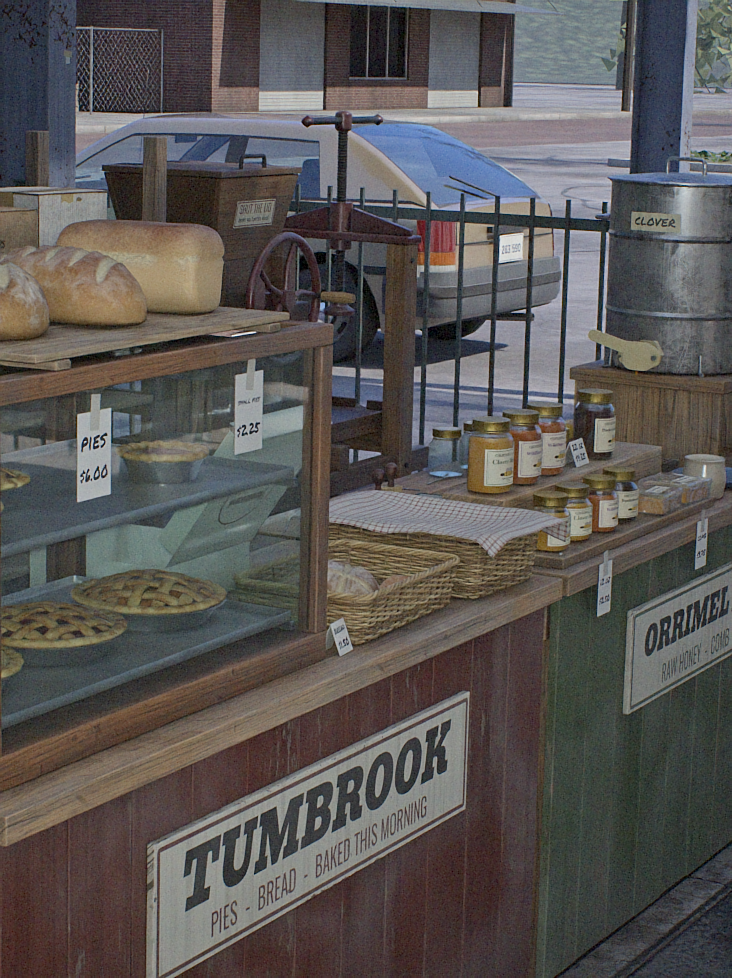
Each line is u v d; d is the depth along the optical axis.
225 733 3.141
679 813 4.758
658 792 4.641
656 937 4.743
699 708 4.791
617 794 4.452
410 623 3.711
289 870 3.357
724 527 4.799
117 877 2.995
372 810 3.559
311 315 6.640
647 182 5.128
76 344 2.901
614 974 4.546
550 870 4.213
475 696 3.859
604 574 4.207
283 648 3.367
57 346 2.877
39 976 2.869
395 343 7.194
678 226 5.125
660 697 4.592
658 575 4.510
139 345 2.985
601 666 4.313
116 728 3.018
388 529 3.899
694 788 4.818
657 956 4.640
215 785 3.178
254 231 6.534
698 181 5.120
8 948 2.807
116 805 2.975
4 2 7.327
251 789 3.263
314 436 3.396
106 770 2.920
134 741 3.045
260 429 3.264
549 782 4.179
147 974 3.075
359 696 3.508
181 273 3.213
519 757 4.040
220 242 3.270
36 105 7.324
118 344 2.942
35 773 2.875
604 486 4.334
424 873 3.767
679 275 5.144
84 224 3.282
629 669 4.405
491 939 4.023
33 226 5.666
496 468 4.199
